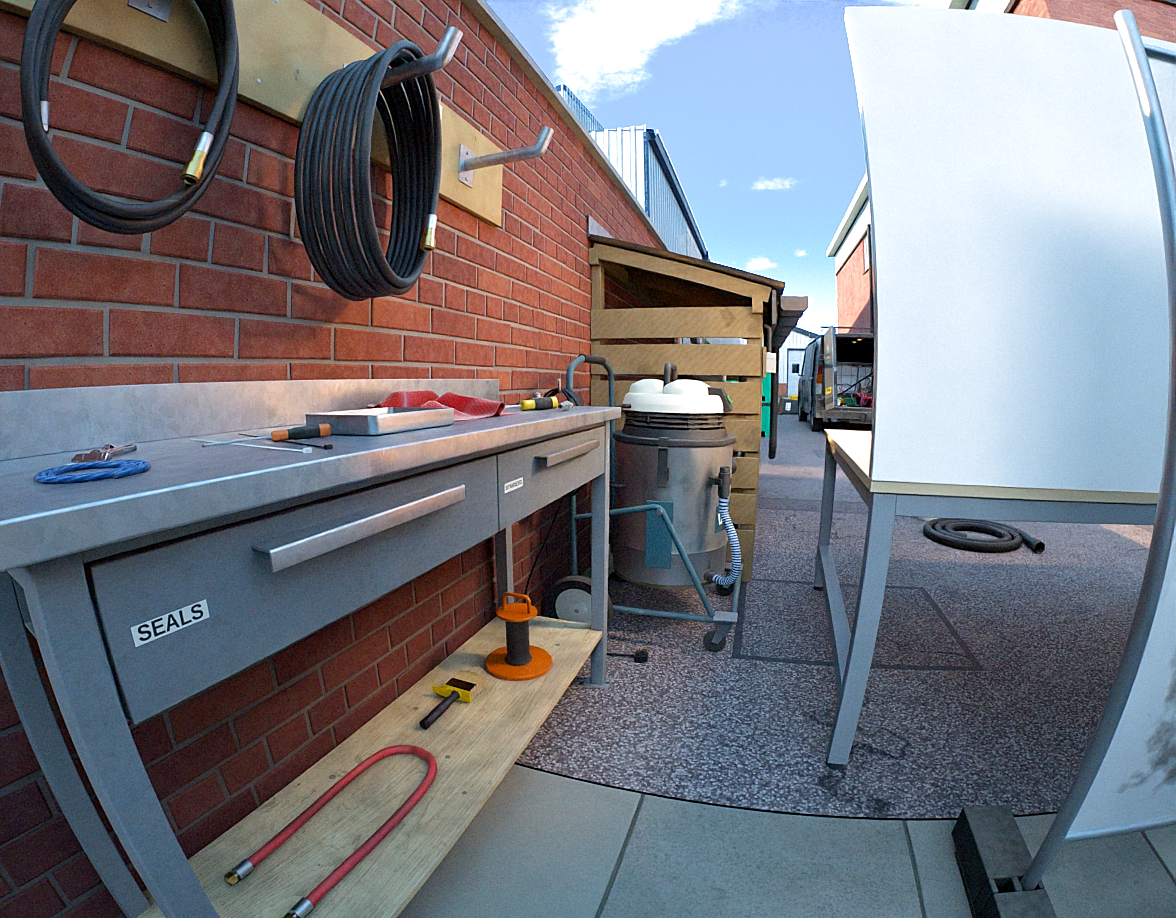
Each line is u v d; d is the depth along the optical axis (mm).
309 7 705
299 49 713
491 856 838
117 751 251
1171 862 441
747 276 2147
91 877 389
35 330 419
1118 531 2550
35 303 416
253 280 745
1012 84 728
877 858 752
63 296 449
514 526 1751
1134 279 686
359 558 528
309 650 883
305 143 728
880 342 924
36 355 425
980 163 792
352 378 996
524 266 1730
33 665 367
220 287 685
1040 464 816
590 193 2377
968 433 873
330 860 606
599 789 1048
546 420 948
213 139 531
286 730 806
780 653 1653
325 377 924
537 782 1070
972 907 562
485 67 1368
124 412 537
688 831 905
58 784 359
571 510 1804
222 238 675
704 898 727
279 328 809
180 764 586
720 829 903
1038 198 753
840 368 10873
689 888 754
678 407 1727
